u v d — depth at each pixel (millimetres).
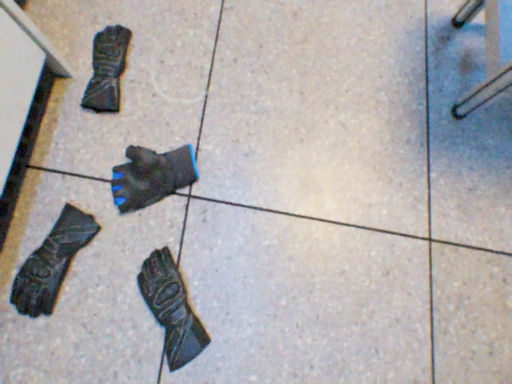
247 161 669
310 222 644
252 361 578
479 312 617
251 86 711
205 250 621
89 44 718
